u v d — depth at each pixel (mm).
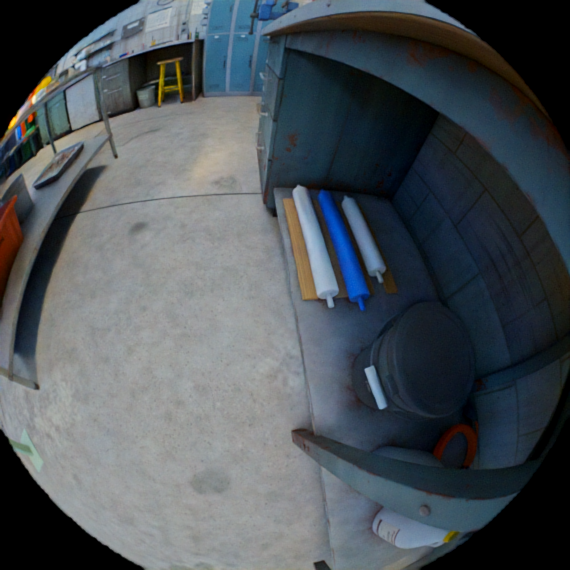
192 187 1148
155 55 1523
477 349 581
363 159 821
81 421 502
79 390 561
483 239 552
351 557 259
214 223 1031
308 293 669
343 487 412
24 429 308
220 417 640
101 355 653
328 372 572
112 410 567
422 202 832
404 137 717
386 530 272
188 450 563
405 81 105
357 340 628
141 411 594
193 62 1521
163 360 699
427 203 803
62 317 676
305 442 468
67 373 575
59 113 1215
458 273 682
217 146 1411
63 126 1448
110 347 677
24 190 546
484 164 475
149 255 896
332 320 649
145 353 698
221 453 578
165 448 549
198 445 579
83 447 447
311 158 806
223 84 1986
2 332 349
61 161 829
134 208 1024
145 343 715
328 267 663
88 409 537
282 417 668
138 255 888
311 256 697
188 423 610
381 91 546
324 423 502
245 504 491
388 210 964
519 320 413
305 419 673
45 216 652
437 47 57
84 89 1175
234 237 1004
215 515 448
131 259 873
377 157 812
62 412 486
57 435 419
